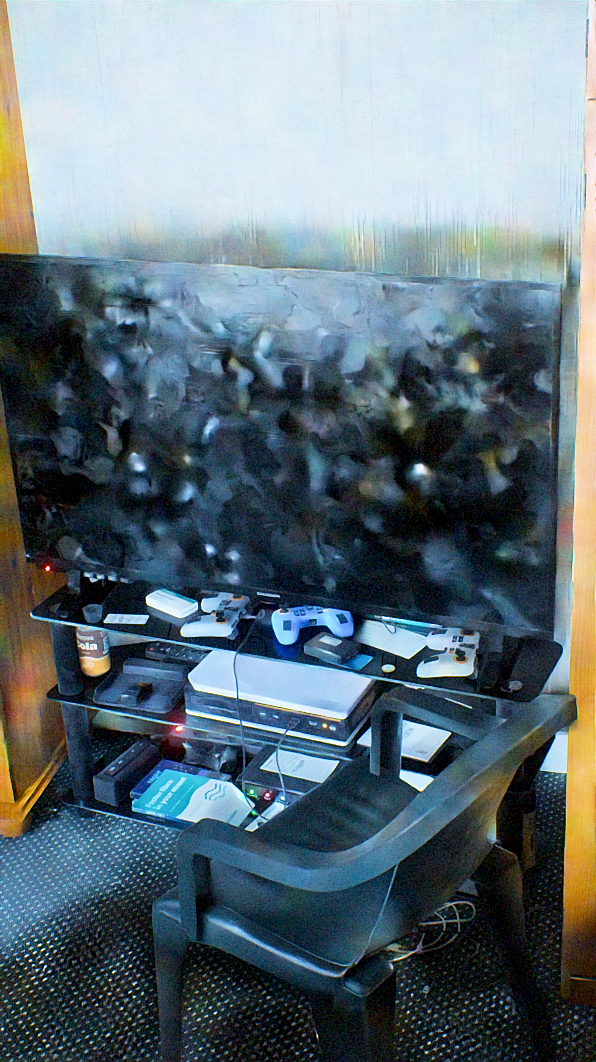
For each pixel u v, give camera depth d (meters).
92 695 2.987
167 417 2.661
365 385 2.471
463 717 2.281
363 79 2.687
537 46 2.588
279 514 2.648
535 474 2.410
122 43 2.770
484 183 2.711
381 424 2.488
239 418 2.599
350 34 2.659
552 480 2.400
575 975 2.517
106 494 2.791
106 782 3.050
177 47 2.747
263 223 2.850
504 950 2.403
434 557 2.553
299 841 2.318
